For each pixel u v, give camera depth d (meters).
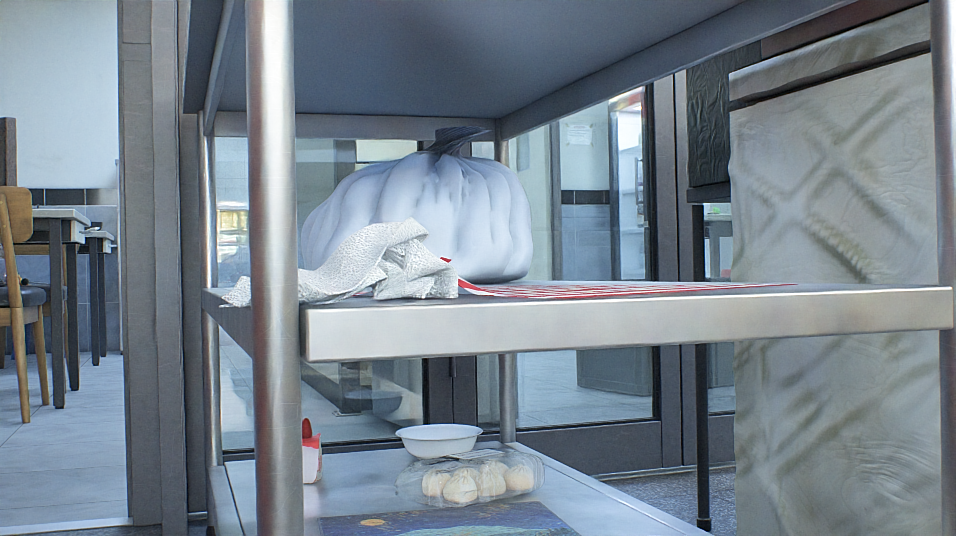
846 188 1.104
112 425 3.037
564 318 0.657
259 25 0.596
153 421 1.806
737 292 0.729
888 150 1.036
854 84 1.089
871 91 1.063
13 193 3.154
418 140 1.815
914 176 1.000
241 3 0.866
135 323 1.798
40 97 6.044
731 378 3.683
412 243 0.705
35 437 2.825
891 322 0.744
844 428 1.114
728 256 6.308
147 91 1.808
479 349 0.638
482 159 1.542
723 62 1.571
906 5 1.021
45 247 4.231
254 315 0.600
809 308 0.720
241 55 1.273
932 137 0.973
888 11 1.047
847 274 1.109
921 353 0.990
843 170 1.105
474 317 0.637
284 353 0.597
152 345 1.807
